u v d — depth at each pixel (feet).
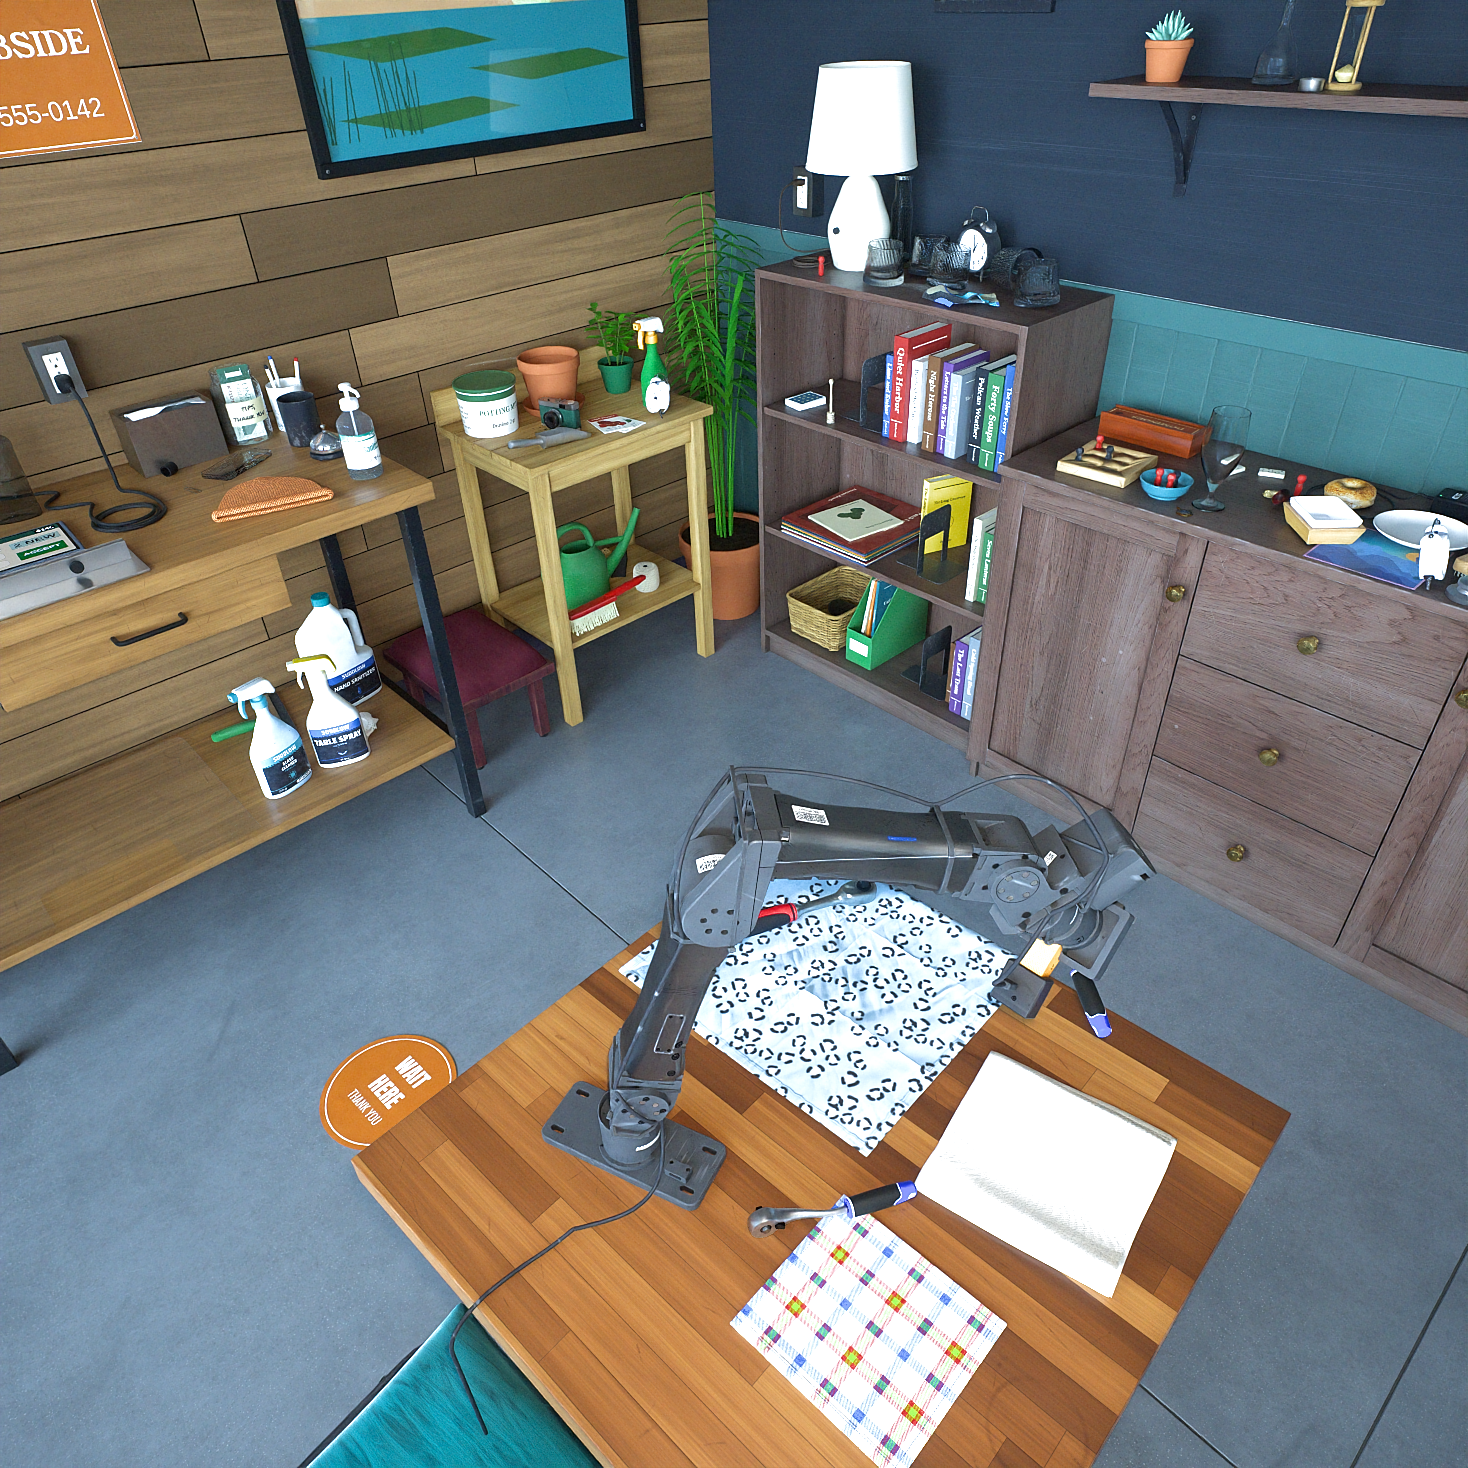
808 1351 3.042
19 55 6.230
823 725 9.695
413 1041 6.982
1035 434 7.626
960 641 8.878
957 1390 2.946
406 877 8.257
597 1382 3.003
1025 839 2.908
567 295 9.420
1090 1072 3.773
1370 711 6.181
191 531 6.563
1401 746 6.135
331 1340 5.476
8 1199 6.176
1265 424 7.215
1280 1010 6.950
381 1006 7.235
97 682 8.056
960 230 8.293
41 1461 5.072
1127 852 2.907
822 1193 3.439
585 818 8.754
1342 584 5.987
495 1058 3.909
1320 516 6.304
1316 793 6.659
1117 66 6.934
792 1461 2.829
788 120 9.050
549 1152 3.591
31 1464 5.063
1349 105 5.566
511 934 7.732
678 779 9.129
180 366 7.525
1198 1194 3.392
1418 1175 5.998
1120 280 7.528
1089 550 7.151
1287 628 6.336
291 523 6.608
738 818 2.708
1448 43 5.667
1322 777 6.582
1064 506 7.118
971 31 7.549
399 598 9.556
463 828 8.705
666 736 9.641
